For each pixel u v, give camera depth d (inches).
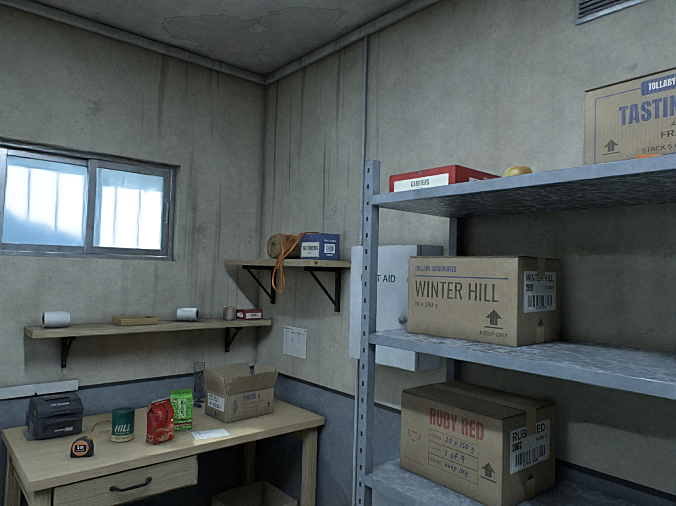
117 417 76.29
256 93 113.42
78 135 89.08
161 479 72.80
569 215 60.27
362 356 59.28
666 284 52.18
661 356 47.41
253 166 112.65
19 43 83.37
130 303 94.60
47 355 85.45
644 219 54.05
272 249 92.50
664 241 52.51
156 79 98.43
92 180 92.99
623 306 55.21
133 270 95.04
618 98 42.74
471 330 54.25
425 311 58.77
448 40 75.56
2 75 81.75
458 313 55.54
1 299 81.25
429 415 57.52
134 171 98.03
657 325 52.62
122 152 94.01
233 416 87.80
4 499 80.08
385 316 74.63
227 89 108.62
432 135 77.01
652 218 53.47
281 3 82.59
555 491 55.11
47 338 85.48
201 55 103.81
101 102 91.69
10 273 82.11
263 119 114.55
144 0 82.88
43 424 76.12
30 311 83.89
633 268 54.64
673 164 35.90
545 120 63.18
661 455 51.76
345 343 89.92
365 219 60.05
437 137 76.25
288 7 83.78
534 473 53.62
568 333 59.66
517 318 50.60
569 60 61.21
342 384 90.00
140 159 96.90
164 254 101.73
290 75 107.70
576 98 60.32
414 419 59.29
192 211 102.98
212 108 106.23
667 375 38.04
